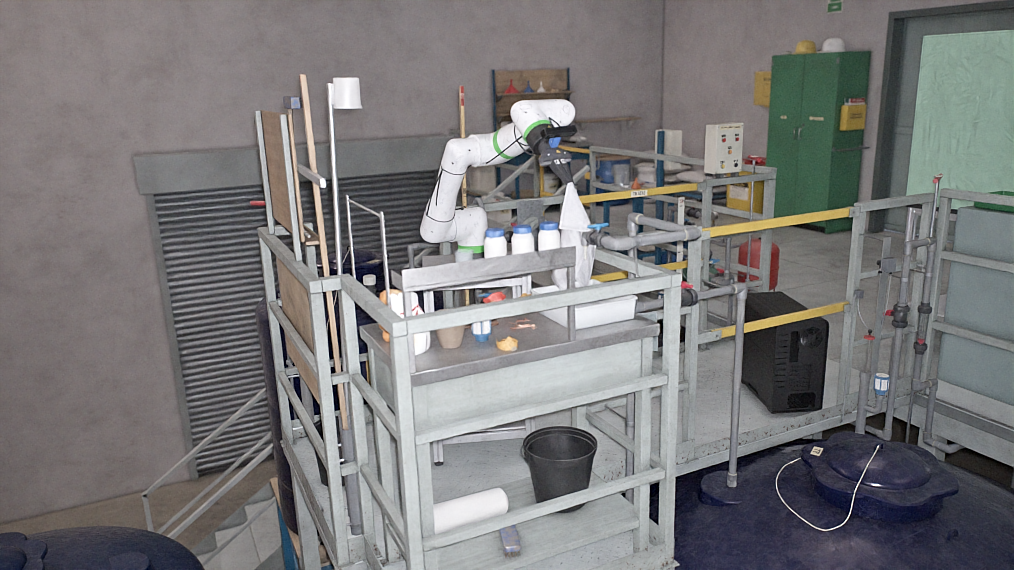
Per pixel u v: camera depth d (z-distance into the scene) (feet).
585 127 32.989
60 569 11.779
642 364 8.013
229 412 28.980
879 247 23.340
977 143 13.239
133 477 27.842
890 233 25.235
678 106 33.489
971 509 9.614
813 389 12.157
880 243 23.861
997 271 11.570
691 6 31.806
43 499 26.647
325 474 10.440
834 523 9.375
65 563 11.958
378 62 28.398
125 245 25.984
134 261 26.222
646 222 8.512
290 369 11.540
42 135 24.201
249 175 26.206
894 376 11.810
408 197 30.231
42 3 23.425
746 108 29.812
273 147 9.509
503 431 10.990
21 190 24.284
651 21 33.263
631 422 9.457
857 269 11.577
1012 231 11.282
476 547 8.117
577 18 31.640
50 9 23.550
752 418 12.163
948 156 13.731
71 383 26.207
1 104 23.541
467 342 7.542
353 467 8.569
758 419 12.121
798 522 9.516
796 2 26.889
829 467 9.850
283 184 9.235
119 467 27.543
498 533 8.354
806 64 25.107
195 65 25.693
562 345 7.434
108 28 24.342
